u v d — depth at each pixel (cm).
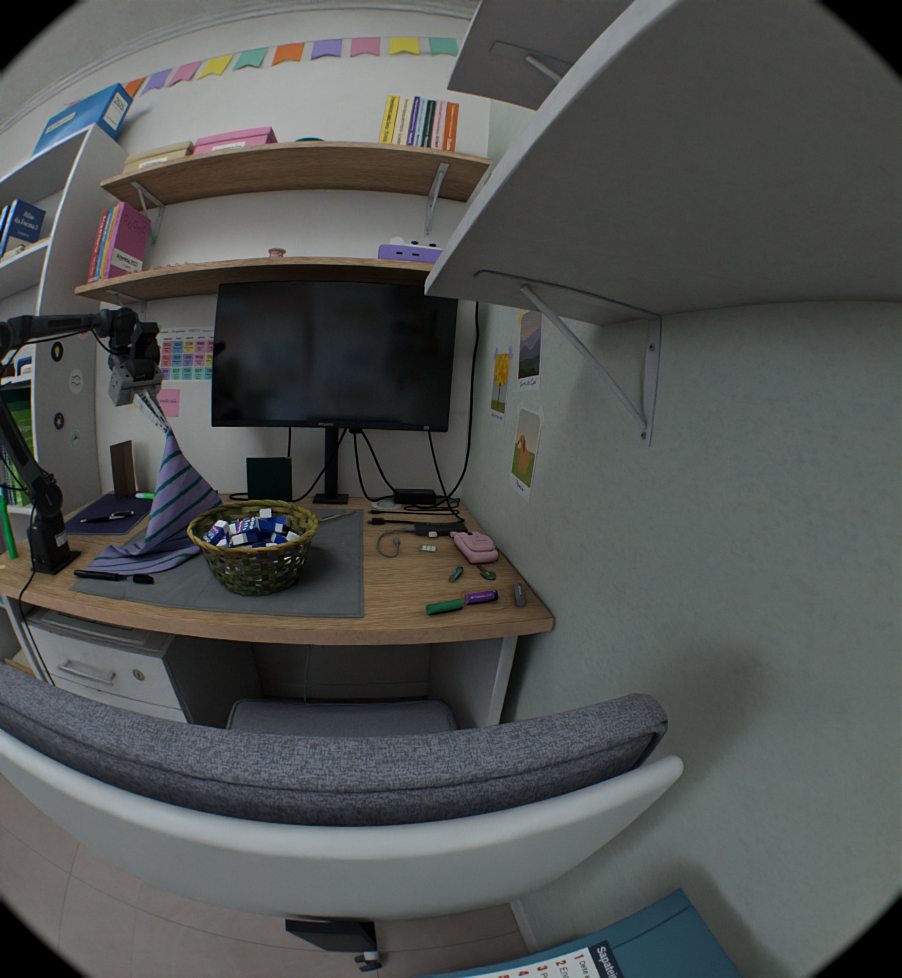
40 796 5.6
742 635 21.6
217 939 25.1
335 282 70.7
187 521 57.1
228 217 73.4
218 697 65.2
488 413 84.8
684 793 22.5
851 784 7.9
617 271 22.4
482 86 28.1
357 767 10.6
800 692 15.2
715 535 25.7
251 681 90.4
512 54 21.4
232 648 79.3
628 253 18.9
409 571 61.9
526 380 63.9
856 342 12.3
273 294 68.4
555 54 20.4
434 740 12.1
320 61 61.0
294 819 9.9
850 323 12.4
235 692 76.3
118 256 54.7
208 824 7.4
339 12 52.3
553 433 54.7
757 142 5.6
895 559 10.1
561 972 9.2
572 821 9.8
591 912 26.6
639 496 35.8
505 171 13.0
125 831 6.6
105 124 37.9
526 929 39.0
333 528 76.9
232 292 66.0
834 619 14.0
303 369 74.1
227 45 47.9
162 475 51.5
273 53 55.3
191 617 40.5
